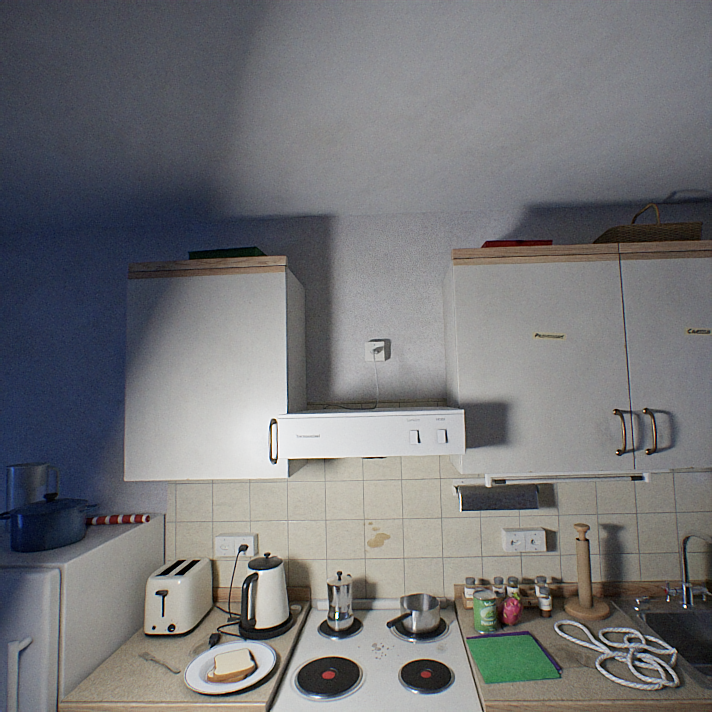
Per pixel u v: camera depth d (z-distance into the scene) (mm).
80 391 1846
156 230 1887
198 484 1795
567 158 1435
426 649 1418
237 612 1645
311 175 1510
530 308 1462
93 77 1022
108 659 1364
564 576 1707
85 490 1813
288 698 1204
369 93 1104
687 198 1757
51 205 1673
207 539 1776
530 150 1383
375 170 1488
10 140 1255
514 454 1428
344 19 883
